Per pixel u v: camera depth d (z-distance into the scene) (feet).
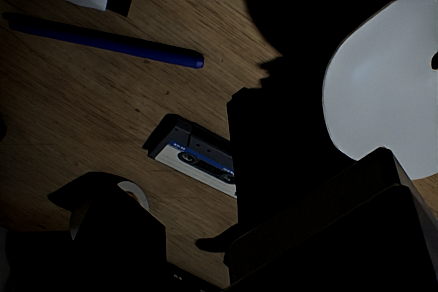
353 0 1.483
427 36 1.459
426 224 0.276
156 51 1.667
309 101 1.779
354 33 1.333
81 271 0.457
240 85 1.766
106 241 0.470
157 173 2.172
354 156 1.513
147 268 0.489
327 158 0.378
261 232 0.358
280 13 1.543
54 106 1.957
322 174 0.373
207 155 1.968
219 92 1.801
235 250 0.362
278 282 0.281
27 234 2.674
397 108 1.553
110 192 0.494
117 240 0.470
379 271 0.257
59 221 2.543
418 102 1.567
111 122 1.981
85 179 2.266
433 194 2.047
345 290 0.261
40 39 1.731
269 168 0.402
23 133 2.094
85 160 2.170
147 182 2.225
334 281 0.266
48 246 2.736
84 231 0.482
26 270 2.703
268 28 1.587
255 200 0.394
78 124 2.013
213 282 2.793
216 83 1.773
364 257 0.263
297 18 1.548
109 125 1.995
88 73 1.814
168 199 2.296
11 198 2.449
